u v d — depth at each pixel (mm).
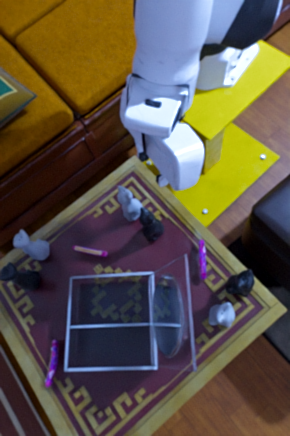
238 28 429
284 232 903
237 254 1313
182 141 470
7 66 1244
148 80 421
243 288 596
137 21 387
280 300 1232
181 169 470
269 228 924
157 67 407
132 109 424
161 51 388
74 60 1201
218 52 864
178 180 484
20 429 814
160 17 361
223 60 887
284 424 1114
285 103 1518
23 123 1143
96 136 1321
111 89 1171
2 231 1365
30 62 1272
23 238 695
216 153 1372
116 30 1216
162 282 595
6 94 1070
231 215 1379
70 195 1534
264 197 968
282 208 922
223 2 413
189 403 1174
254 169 1419
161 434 1157
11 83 1094
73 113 1228
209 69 912
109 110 1245
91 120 1204
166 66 404
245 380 1171
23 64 1244
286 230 901
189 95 448
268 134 1479
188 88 418
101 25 1236
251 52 974
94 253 755
